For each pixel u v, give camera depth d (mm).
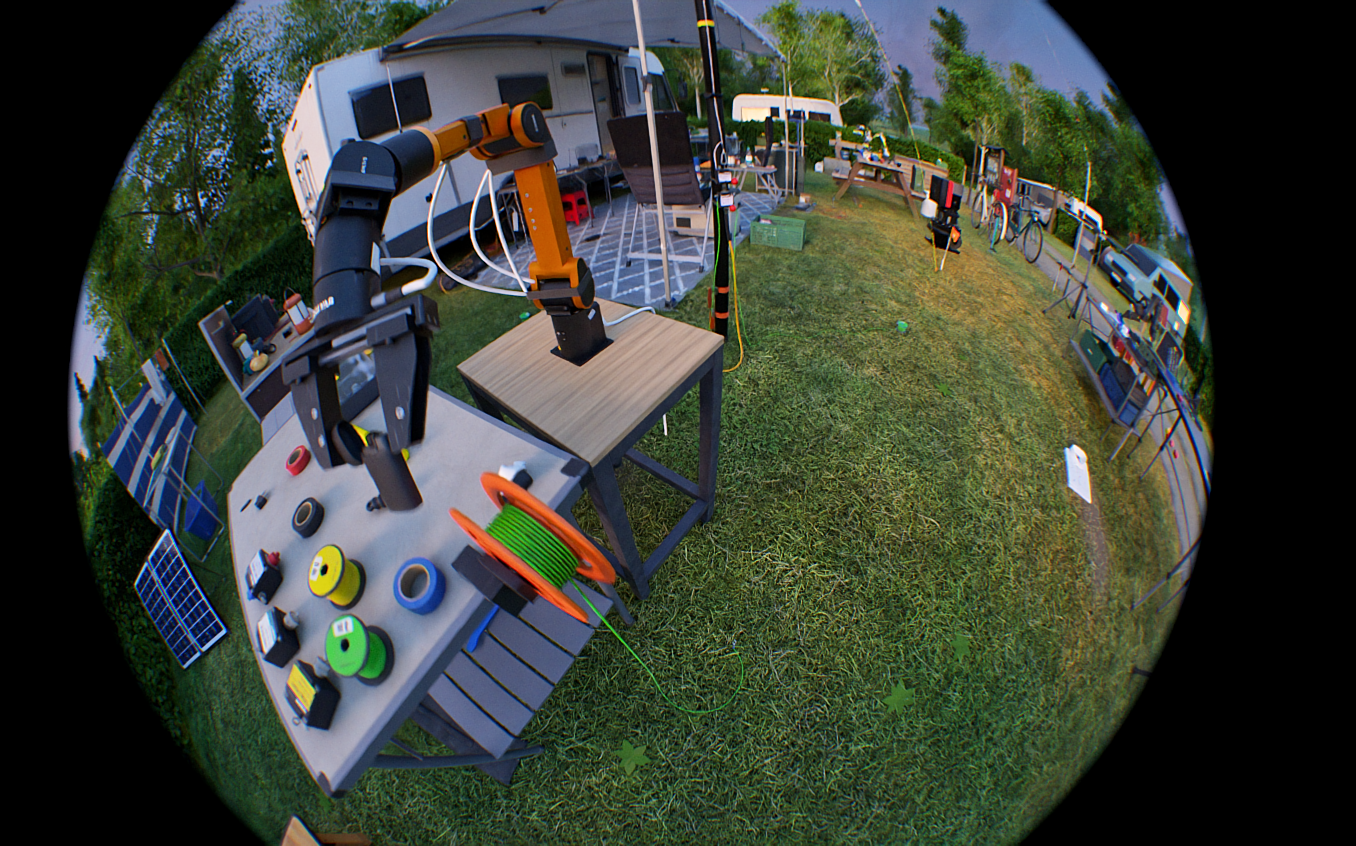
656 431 1359
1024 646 482
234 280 2686
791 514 1060
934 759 381
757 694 694
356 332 190
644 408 532
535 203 456
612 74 3774
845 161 6447
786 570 937
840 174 3940
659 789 531
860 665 681
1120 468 641
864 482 1097
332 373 208
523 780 547
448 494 384
